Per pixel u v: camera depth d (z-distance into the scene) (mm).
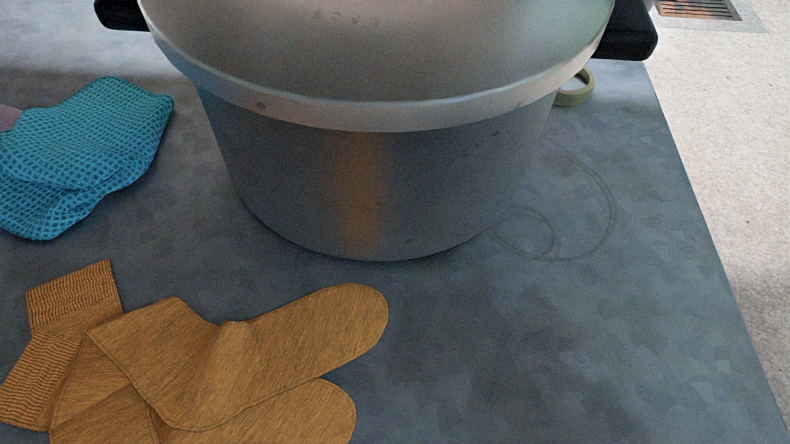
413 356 389
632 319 414
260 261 435
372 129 272
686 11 1163
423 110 263
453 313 412
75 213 447
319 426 354
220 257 436
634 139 541
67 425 348
